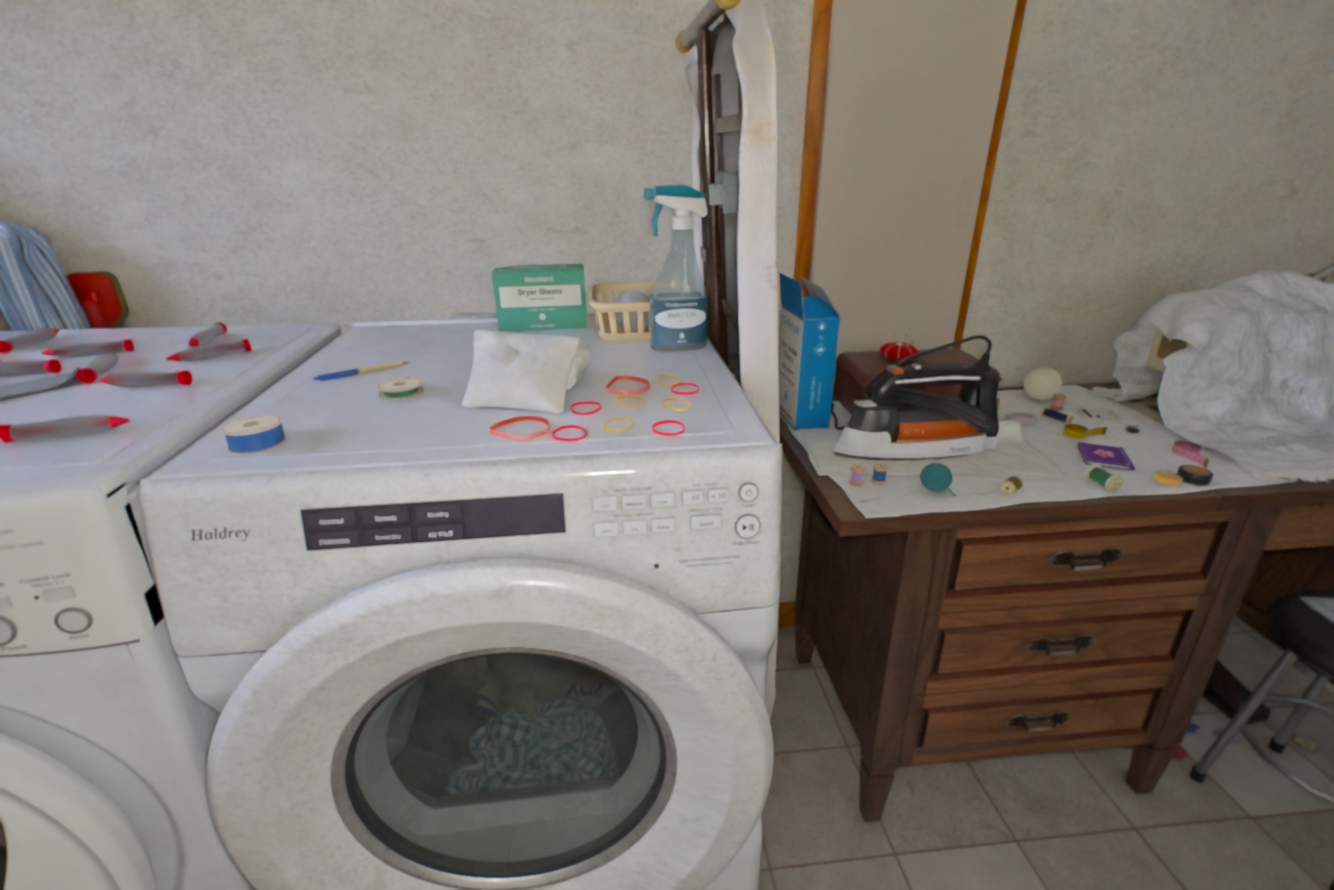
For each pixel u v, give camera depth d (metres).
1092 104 1.416
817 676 1.722
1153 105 1.432
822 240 1.430
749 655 0.821
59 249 1.303
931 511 1.024
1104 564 1.117
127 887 0.750
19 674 0.686
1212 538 1.135
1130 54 1.385
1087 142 1.447
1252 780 1.447
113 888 0.736
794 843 1.312
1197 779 1.439
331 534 0.687
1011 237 1.514
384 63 1.237
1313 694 1.413
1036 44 1.356
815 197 1.408
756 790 0.832
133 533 0.700
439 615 0.668
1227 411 1.292
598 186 1.366
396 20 1.213
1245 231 1.575
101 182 1.265
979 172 1.411
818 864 1.276
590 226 1.396
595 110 1.308
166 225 1.306
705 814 0.853
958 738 1.269
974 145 1.387
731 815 0.843
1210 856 1.295
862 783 1.331
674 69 1.296
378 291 1.400
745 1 0.872
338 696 0.714
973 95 1.347
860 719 1.327
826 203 1.399
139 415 0.831
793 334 1.285
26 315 1.232
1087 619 1.189
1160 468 1.159
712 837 0.858
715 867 0.884
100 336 1.184
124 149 1.247
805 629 1.705
